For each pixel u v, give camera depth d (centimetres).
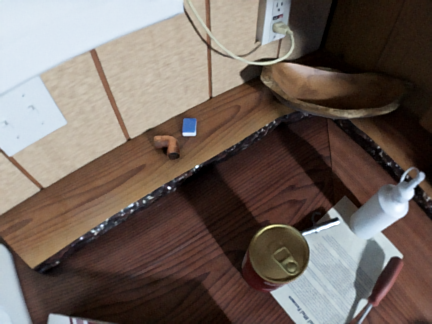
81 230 40.6
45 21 17.1
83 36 20.0
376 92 52.8
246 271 35.9
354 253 41.2
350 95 55.8
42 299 37.0
